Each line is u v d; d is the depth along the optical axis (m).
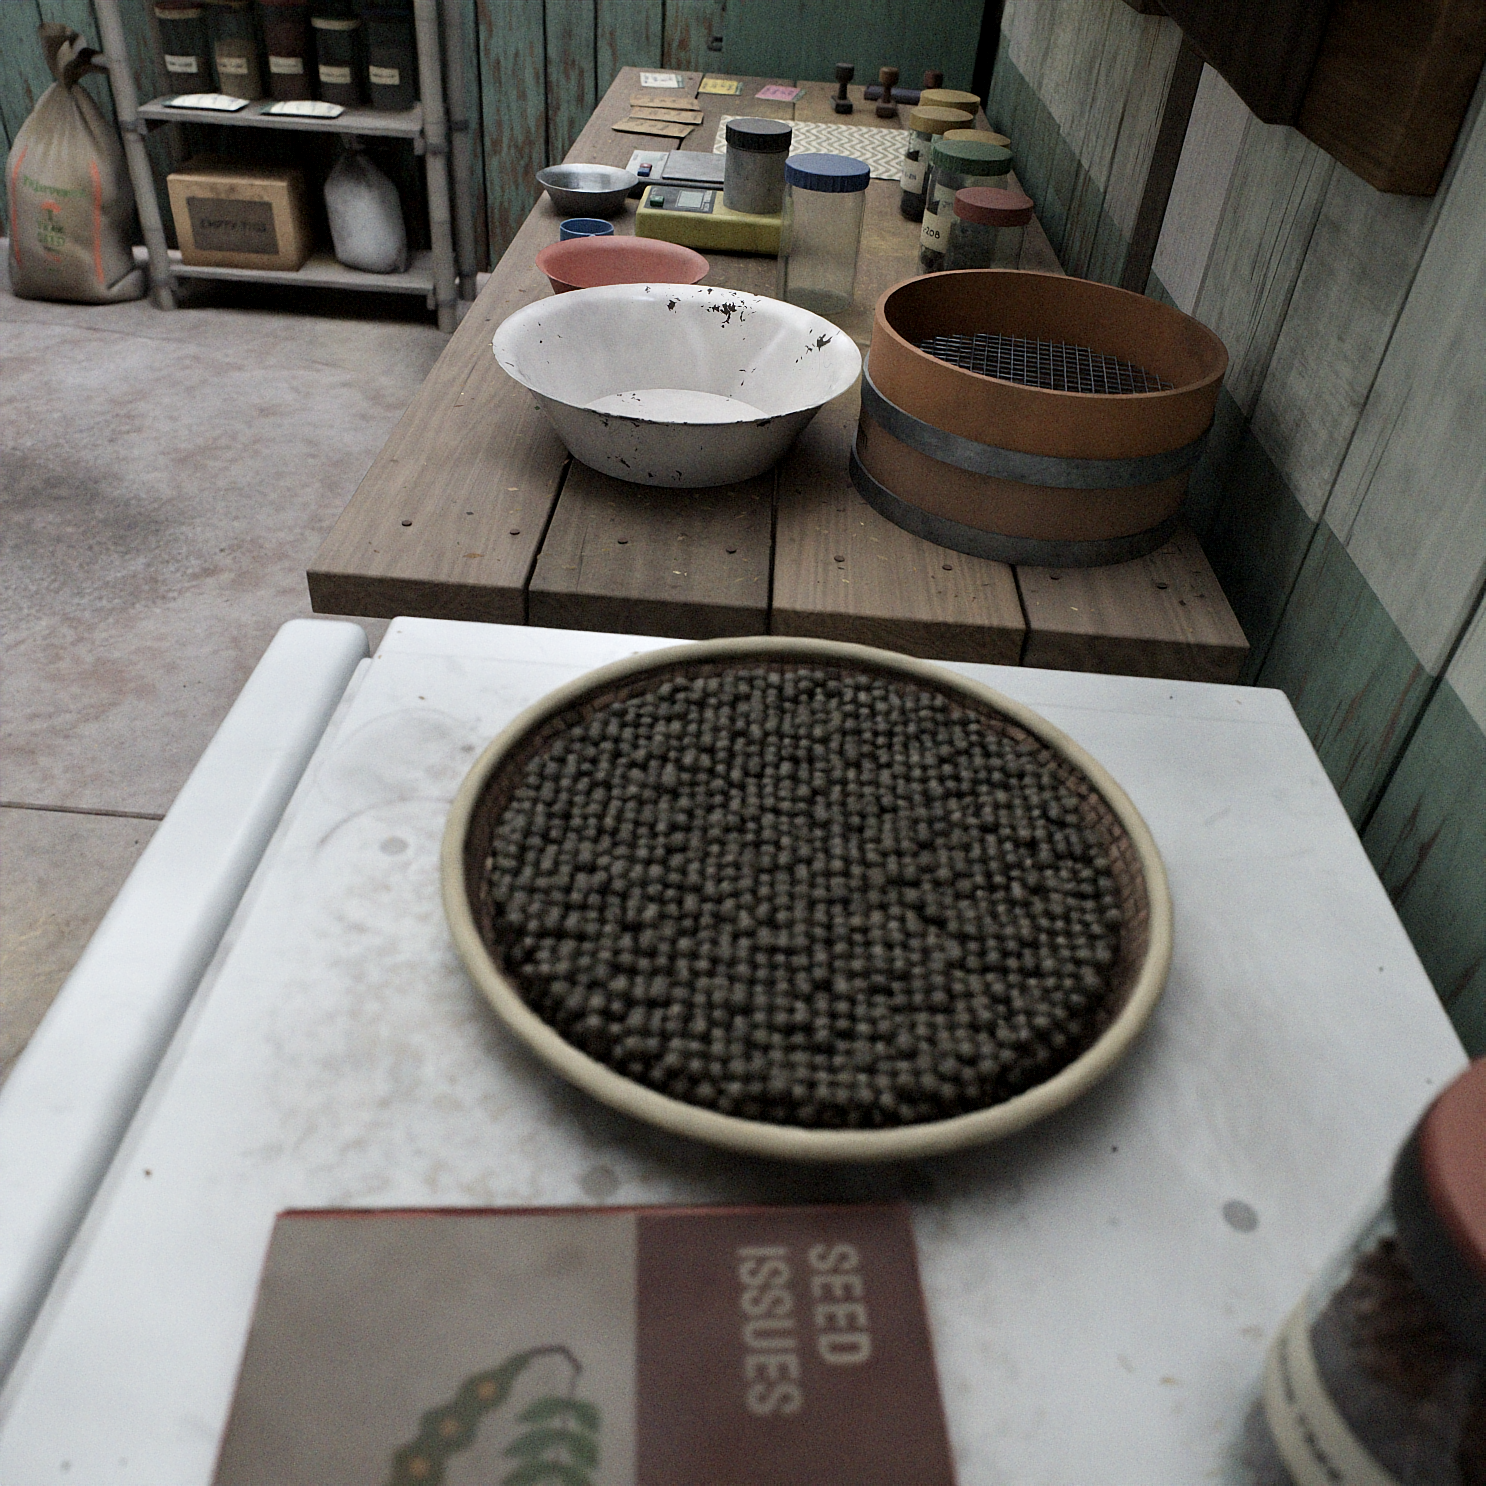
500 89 3.231
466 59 3.190
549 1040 0.437
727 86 2.056
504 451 0.952
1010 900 0.518
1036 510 0.844
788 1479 0.353
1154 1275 0.427
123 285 3.301
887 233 1.467
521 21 3.131
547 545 0.846
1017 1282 0.422
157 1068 0.483
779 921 0.499
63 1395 0.372
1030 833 0.544
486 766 0.553
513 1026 0.445
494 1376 0.370
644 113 1.848
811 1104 0.438
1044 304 0.995
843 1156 0.413
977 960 0.487
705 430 0.857
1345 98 0.734
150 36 3.112
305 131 3.315
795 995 0.469
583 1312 0.387
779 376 1.023
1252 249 0.951
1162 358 0.957
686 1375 0.374
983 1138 0.423
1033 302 0.995
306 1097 0.460
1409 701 0.677
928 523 0.878
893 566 0.855
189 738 1.930
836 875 0.520
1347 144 0.727
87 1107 0.454
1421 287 0.698
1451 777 0.632
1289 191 0.889
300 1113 0.454
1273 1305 0.421
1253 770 0.653
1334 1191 0.457
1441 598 0.654
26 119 3.323
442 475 0.915
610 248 1.188
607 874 0.515
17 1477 0.353
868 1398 0.372
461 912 0.482
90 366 2.990
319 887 0.543
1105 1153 0.464
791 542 0.871
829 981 0.474
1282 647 0.844
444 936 0.526
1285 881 0.588
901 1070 0.447
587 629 0.820
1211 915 0.566
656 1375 0.373
